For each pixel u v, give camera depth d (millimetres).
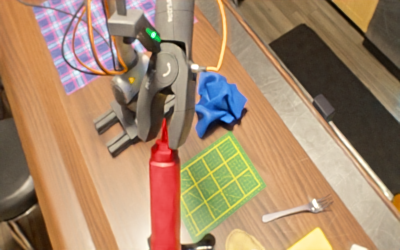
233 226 884
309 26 2790
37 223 2010
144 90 525
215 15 1300
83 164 960
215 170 957
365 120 2350
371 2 2458
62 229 845
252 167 961
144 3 1288
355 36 2737
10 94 1065
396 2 2266
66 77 1117
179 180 579
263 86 1138
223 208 904
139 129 539
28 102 1030
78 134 1015
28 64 1105
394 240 896
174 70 516
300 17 2841
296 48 2669
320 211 903
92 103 1069
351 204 942
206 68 557
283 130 1022
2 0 1249
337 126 2327
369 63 2602
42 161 934
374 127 2325
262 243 863
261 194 925
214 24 1277
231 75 1123
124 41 431
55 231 850
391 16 2336
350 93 2459
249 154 984
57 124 1006
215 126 1029
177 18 522
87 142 1002
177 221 589
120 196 922
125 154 983
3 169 1313
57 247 842
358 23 2629
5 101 2181
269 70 1171
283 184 939
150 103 526
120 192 928
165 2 521
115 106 1018
